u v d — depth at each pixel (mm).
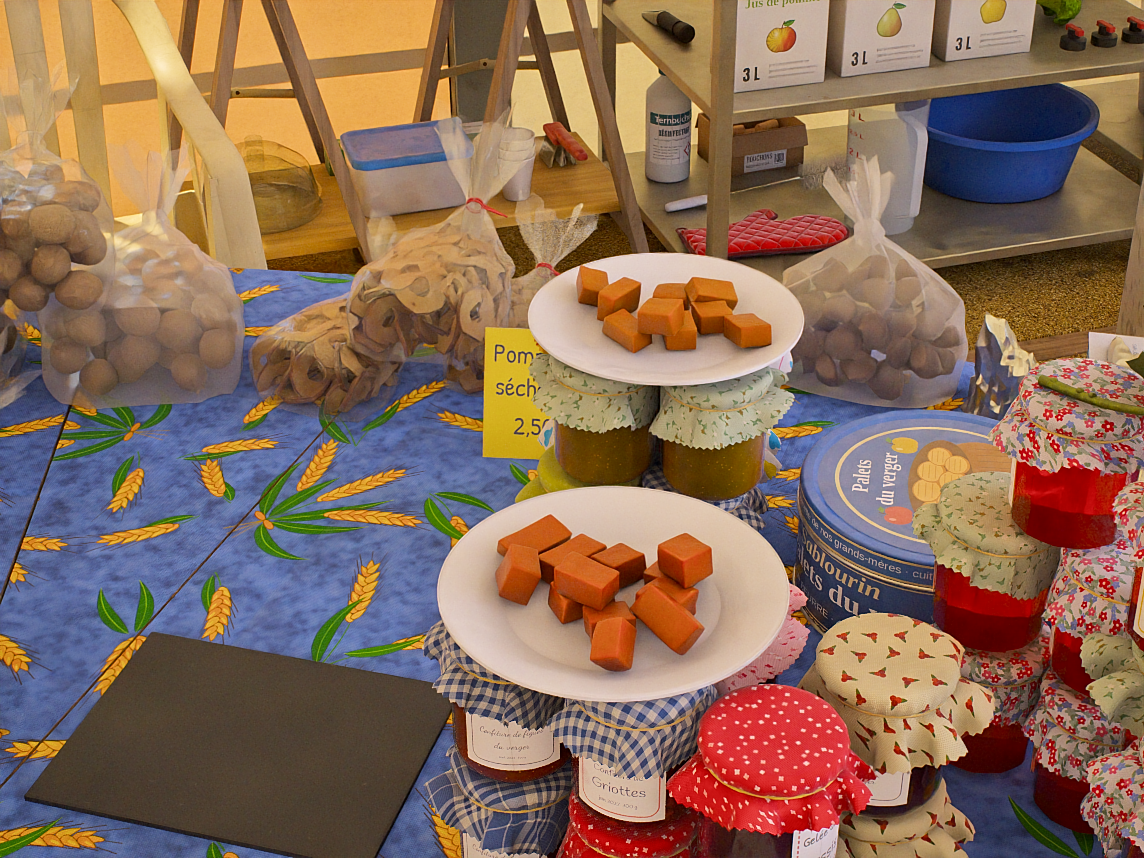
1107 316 3150
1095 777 831
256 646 1160
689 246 3089
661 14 3148
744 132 3414
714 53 2773
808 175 3322
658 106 3286
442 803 932
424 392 1439
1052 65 2990
